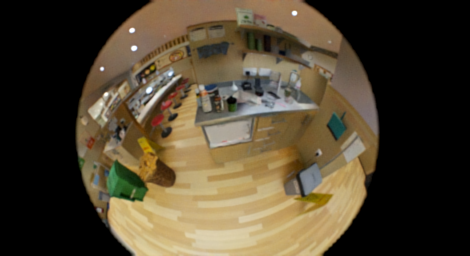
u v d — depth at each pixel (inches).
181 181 45.89
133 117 36.87
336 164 15.64
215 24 13.65
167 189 41.73
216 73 31.28
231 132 31.85
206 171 49.80
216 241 21.56
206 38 18.43
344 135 11.93
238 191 41.22
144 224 17.74
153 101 63.46
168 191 40.93
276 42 19.28
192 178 47.23
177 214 31.62
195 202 37.91
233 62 28.29
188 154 57.83
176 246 14.10
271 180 42.32
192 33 15.16
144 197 34.04
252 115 24.21
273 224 25.05
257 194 38.77
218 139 33.79
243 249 16.52
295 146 52.65
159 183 33.61
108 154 26.84
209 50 21.00
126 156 33.17
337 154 14.56
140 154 42.26
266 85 36.50
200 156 56.35
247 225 27.86
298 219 21.47
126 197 17.24
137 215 20.43
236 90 33.57
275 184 40.37
